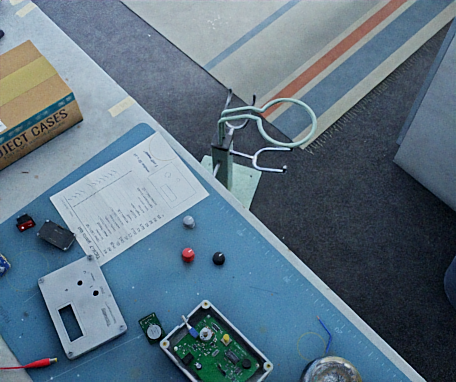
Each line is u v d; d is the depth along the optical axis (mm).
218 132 1603
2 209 955
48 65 988
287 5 2314
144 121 1025
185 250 887
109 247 910
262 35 2244
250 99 2101
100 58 2233
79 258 904
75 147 1006
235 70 2168
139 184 962
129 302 866
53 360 823
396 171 1934
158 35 2275
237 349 811
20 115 941
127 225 926
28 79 976
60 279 877
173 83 2158
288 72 2152
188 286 874
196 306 858
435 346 1656
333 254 1804
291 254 892
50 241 910
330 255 1803
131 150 995
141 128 1016
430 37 2199
